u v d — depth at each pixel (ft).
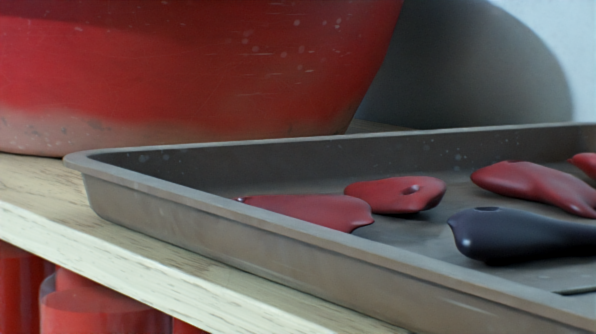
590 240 1.779
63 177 2.468
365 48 2.739
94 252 1.958
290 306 1.588
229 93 2.589
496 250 1.712
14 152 2.718
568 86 2.766
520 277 1.681
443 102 3.090
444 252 1.817
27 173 2.509
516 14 2.872
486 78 2.965
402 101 3.211
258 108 2.631
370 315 1.521
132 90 2.555
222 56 2.546
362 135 2.325
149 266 1.822
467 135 2.404
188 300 1.742
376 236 1.916
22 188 2.353
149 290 1.828
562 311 1.213
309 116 2.716
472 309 1.354
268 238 1.650
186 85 2.558
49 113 2.609
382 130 3.137
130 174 1.909
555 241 1.765
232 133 2.641
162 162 2.166
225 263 1.774
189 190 1.786
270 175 2.245
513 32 2.884
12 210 2.195
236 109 2.614
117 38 2.509
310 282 1.597
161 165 2.166
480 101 2.988
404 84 3.200
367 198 2.092
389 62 3.239
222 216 1.731
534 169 2.193
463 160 2.401
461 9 3.013
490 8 2.936
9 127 2.670
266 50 2.572
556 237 1.767
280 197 1.963
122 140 2.614
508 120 2.920
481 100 2.985
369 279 1.492
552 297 1.248
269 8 2.538
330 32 2.634
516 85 2.890
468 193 2.259
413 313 1.440
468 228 1.726
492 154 2.426
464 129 2.411
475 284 1.306
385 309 1.482
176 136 2.614
